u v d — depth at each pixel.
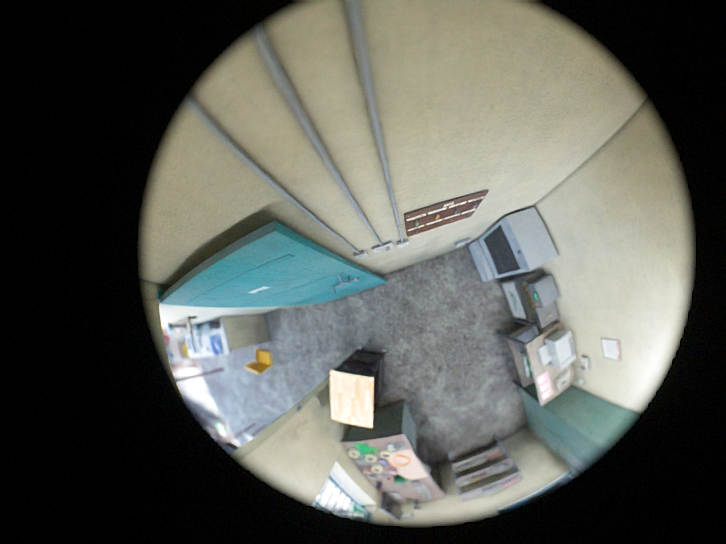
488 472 1.148
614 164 0.658
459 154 0.551
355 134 0.354
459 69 0.258
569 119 0.451
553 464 0.826
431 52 0.213
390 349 2.160
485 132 0.473
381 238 1.071
